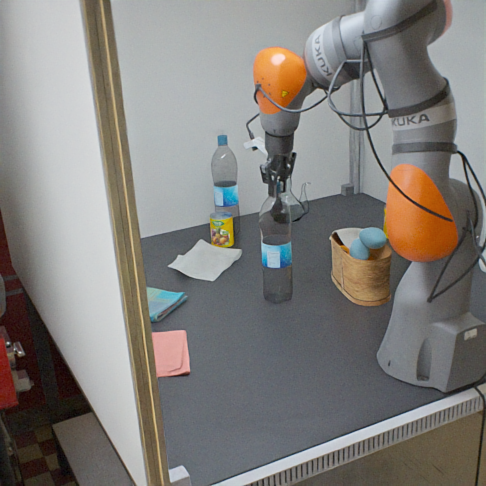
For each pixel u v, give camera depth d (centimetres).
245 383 174.1
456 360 163.6
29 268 207.2
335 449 151.1
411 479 230.4
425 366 169.9
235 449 152.2
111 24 102.7
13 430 299.6
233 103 257.4
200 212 267.4
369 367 177.6
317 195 288.0
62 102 122.3
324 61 163.2
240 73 254.4
